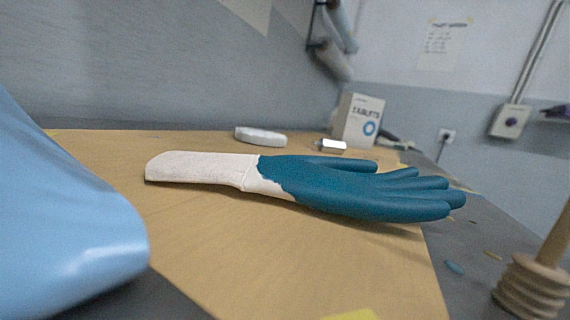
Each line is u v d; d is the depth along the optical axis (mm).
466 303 99
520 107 1112
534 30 1092
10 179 70
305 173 170
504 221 233
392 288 98
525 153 1170
